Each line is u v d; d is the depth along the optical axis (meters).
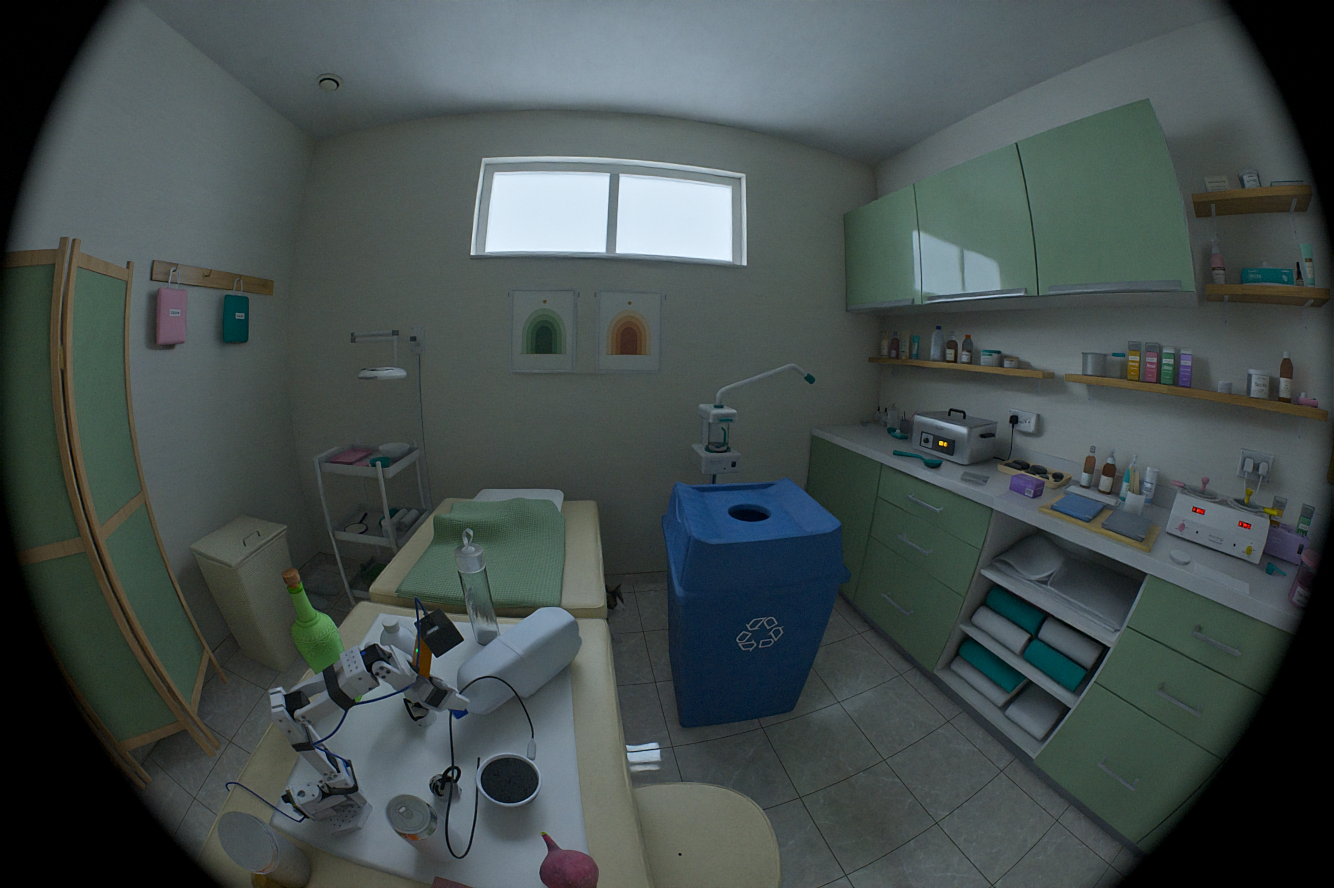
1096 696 0.312
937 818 0.400
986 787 0.423
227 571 0.624
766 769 0.778
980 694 0.764
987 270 1.089
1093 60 0.451
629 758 0.843
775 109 1.597
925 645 1.048
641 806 0.403
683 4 0.924
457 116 1.517
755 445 2.016
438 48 0.984
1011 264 0.975
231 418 0.979
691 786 0.457
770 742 0.894
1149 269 0.442
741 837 0.325
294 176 1.229
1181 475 0.414
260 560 0.795
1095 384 0.755
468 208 1.599
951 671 0.934
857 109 1.462
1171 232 0.337
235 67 0.478
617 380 1.834
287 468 1.384
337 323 1.497
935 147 1.502
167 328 0.546
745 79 1.374
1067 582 0.655
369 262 1.509
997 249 1.027
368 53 0.857
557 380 1.776
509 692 0.472
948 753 0.635
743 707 0.984
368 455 1.428
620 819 0.288
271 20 0.403
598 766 0.385
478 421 1.713
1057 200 0.727
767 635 0.941
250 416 1.118
